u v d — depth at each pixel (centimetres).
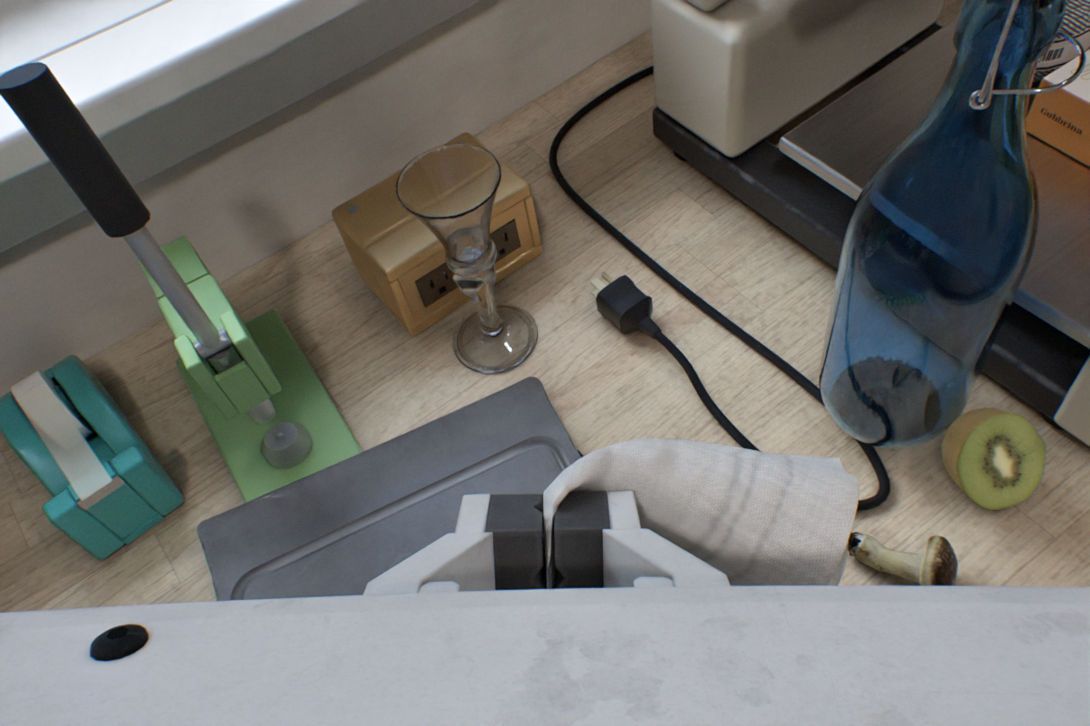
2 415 63.7
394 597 11.9
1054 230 54.5
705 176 74.9
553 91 83.7
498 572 15.5
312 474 60.3
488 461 60.6
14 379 69.8
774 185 67.8
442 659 10.5
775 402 61.7
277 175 72.1
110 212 46.0
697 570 13.7
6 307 66.0
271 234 75.2
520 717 9.6
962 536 55.0
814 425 60.4
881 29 70.3
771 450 59.7
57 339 69.8
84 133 44.0
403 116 76.0
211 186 69.3
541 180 77.2
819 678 10.1
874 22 69.2
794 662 10.3
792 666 10.3
